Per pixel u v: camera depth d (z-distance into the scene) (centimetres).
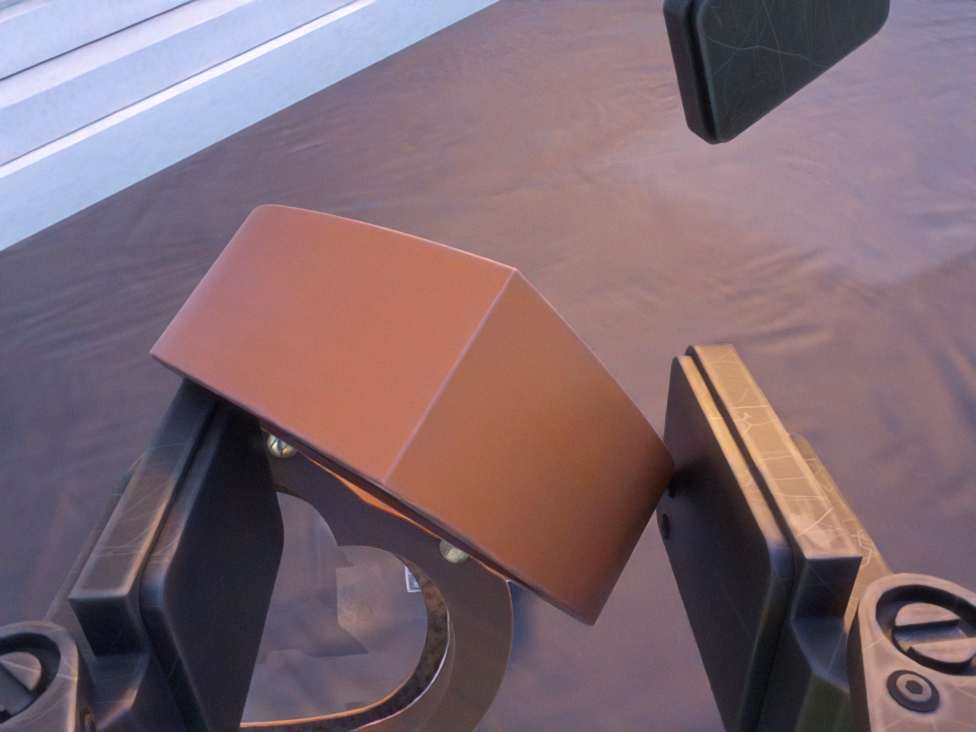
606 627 34.9
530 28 74.7
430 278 7.4
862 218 53.2
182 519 7.7
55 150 64.2
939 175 56.0
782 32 12.8
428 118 64.7
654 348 46.1
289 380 7.5
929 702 5.8
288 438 11.6
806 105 63.1
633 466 9.0
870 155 58.0
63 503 40.9
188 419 9.0
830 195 55.1
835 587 7.0
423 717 12.3
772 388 43.6
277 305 8.2
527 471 7.6
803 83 13.9
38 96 62.3
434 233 54.5
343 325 7.6
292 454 12.2
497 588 12.4
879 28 13.9
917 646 6.3
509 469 7.4
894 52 68.1
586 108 64.5
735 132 13.9
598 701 32.8
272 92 76.6
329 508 12.2
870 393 43.1
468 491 7.2
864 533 8.1
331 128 64.4
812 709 7.0
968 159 57.1
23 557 38.9
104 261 54.2
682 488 10.0
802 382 43.8
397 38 85.1
